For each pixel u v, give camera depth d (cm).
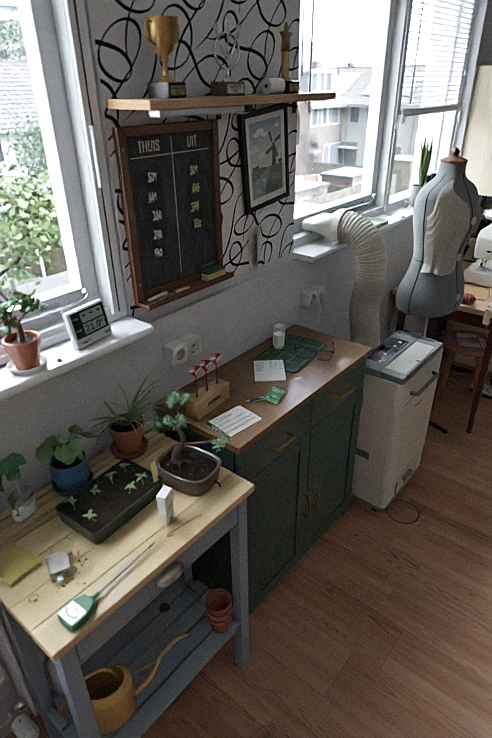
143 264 142.7
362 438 218.5
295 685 168.5
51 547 118.6
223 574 176.0
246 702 164.0
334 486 211.0
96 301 131.5
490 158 292.8
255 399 160.5
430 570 207.4
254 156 163.3
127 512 122.9
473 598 196.0
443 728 156.9
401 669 172.7
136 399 144.1
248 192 165.6
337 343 195.6
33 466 133.9
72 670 104.1
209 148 148.4
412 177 322.0
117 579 110.7
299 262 202.4
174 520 125.5
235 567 149.8
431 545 218.5
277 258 193.4
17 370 119.2
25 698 144.2
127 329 139.3
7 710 153.9
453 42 258.0
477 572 206.3
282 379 170.9
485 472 258.6
